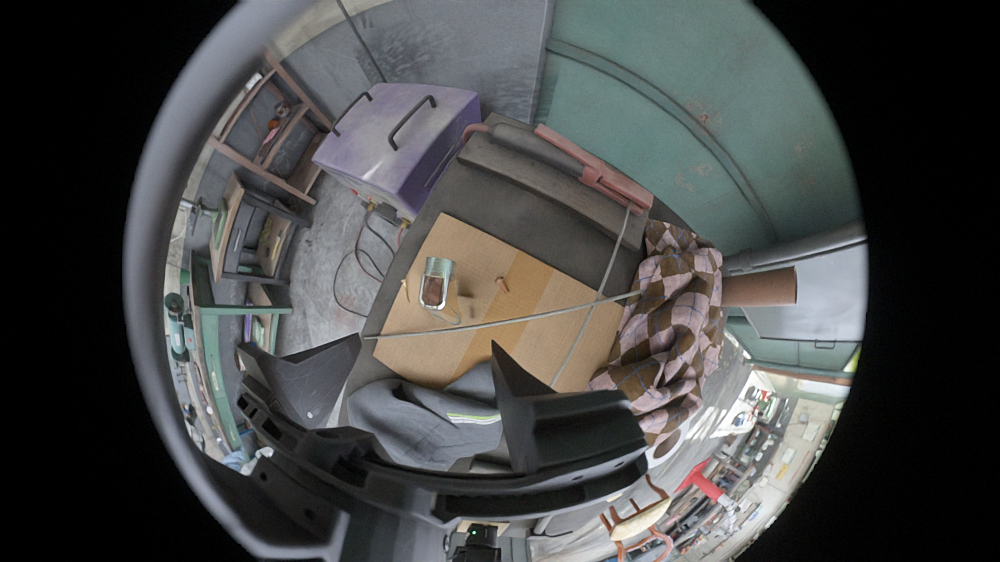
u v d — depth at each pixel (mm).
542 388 69
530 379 76
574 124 485
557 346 241
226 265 416
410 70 405
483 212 263
